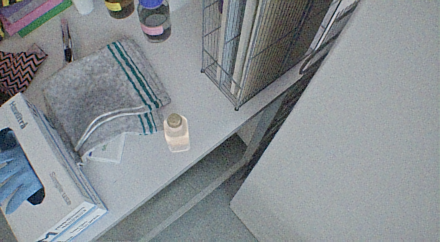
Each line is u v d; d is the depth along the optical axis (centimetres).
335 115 33.8
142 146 61.9
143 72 66.1
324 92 33.0
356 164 36.0
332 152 39.1
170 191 147.3
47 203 44.1
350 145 34.8
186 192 147.7
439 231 29.1
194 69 69.0
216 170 152.5
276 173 61.8
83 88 63.8
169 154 61.8
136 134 60.2
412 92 22.8
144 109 62.8
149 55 69.6
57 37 70.0
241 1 46.0
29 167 45.7
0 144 50.3
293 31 54.5
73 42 69.0
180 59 69.7
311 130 40.3
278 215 81.0
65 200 44.5
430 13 17.5
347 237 51.6
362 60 25.5
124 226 139.6
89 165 59.7
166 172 60.4
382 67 24.0
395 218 35.3
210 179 150.7
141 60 67.3
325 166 43.0
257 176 74.3
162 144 62.4
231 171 141.7
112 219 56.3
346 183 40.8
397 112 25.5
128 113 60.0
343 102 31.2
